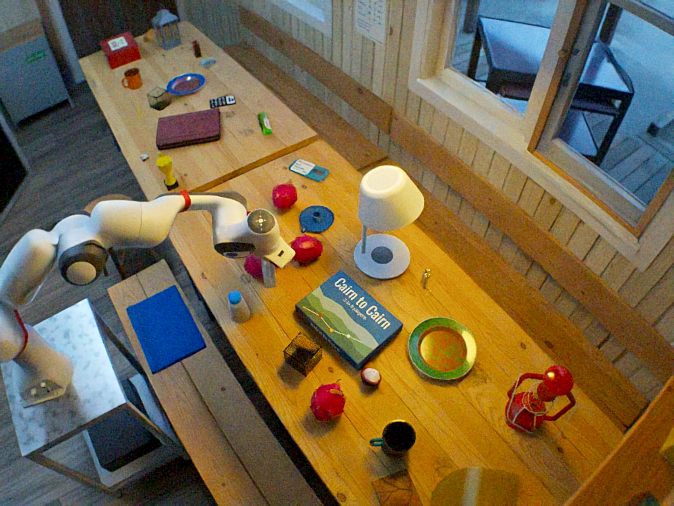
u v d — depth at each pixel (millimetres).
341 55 2244
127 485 1714
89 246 944
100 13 3373
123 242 1010
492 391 1258
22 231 2574
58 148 3080
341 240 1594
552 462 1123
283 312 1415
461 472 1103
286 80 2775
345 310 1365
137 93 2187
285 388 1263
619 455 612
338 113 2548
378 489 1080
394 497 1067
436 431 1189
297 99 2640
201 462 1398
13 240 2528
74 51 3454
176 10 3789
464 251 1954
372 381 1236
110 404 1215
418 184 2203
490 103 1676
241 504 1320
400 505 1054
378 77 2076
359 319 1346
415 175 2215
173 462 1791
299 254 1467
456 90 1793
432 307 1432
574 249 1566
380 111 2161
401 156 2250
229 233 1162
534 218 1683
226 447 1434
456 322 1377
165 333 1684
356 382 1278
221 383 1575
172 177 1721
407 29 1749
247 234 1152
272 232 1164
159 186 1755
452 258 1930
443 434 1183
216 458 1409
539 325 1730
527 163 1568
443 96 1760
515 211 1716
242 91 2170
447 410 1226
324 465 1131
